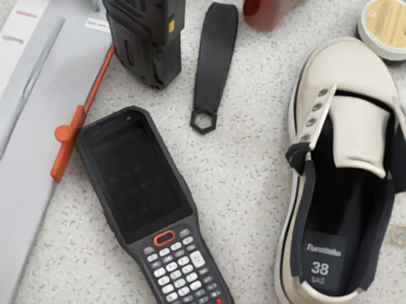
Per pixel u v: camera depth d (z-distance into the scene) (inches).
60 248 18.91
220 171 20.04
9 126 19.95
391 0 21.31
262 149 20.37
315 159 19.26
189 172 19.99
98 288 18.49
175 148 20.29
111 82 21.14
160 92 21.04
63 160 18.86
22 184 19.25
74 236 19.08
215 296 17.25
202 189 19.79
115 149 18.83
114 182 18.43
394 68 21.74
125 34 18.06
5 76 20.69
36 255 18.79
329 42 19.49
